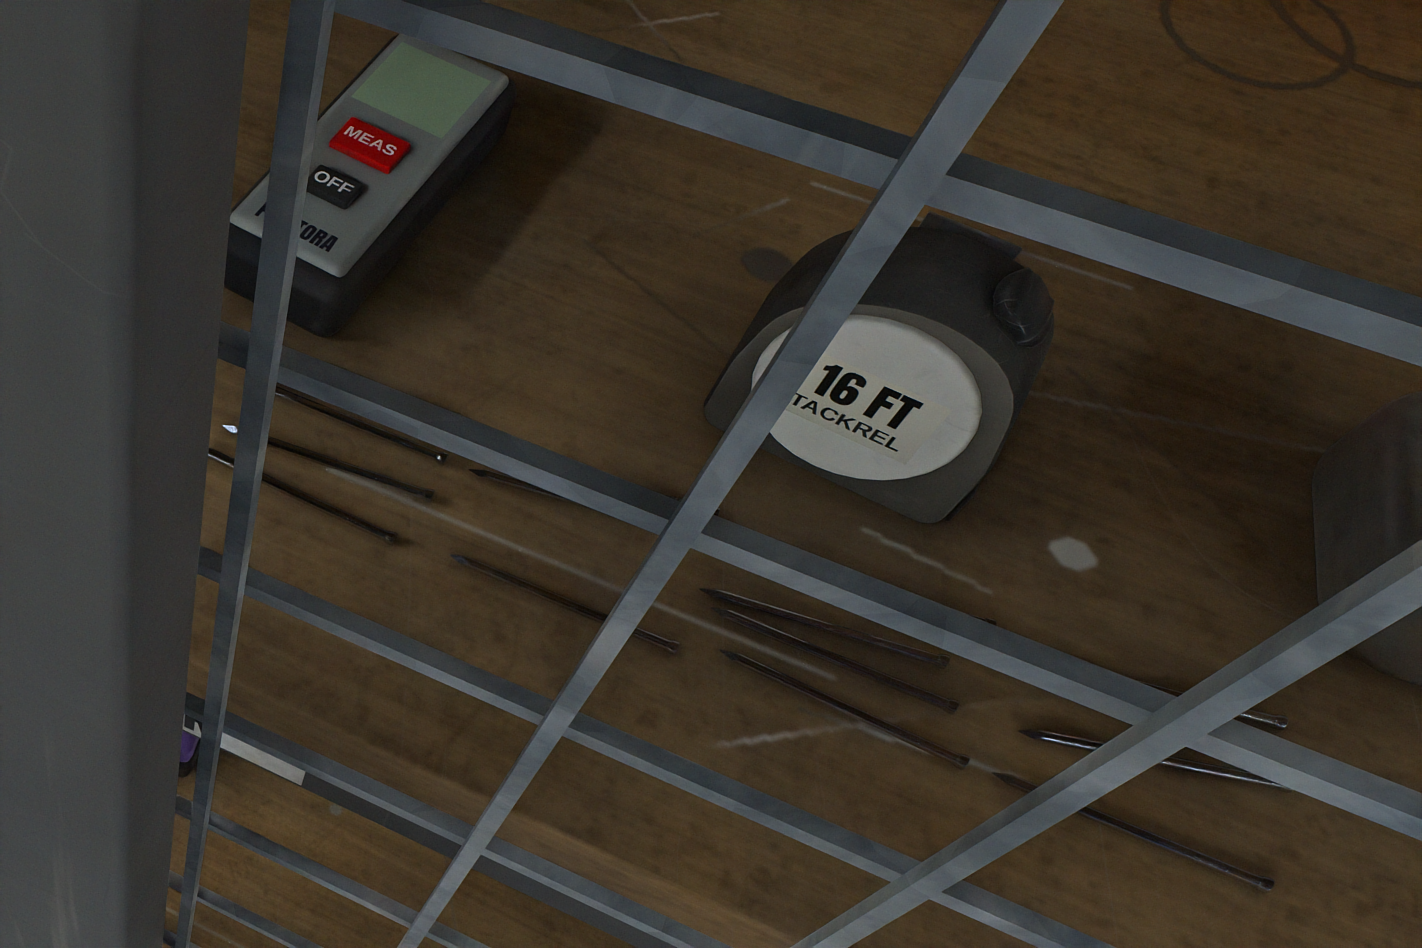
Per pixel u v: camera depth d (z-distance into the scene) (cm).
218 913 72.7
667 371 41.3
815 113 10.8
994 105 46.5
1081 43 47.9
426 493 38.9
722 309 42.5
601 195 44.8
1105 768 14.3
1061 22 48.4
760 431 12.9
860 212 44.3
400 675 36.6
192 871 31.4
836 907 33.4
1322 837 34.0
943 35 48.2
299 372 16.0
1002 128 46.0
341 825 74.9
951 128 9.8
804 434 38.1
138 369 10.7
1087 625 37.0
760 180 45.0
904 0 49.1
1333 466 37.9
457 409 40.8
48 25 8.1
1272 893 33.4
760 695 36.2
